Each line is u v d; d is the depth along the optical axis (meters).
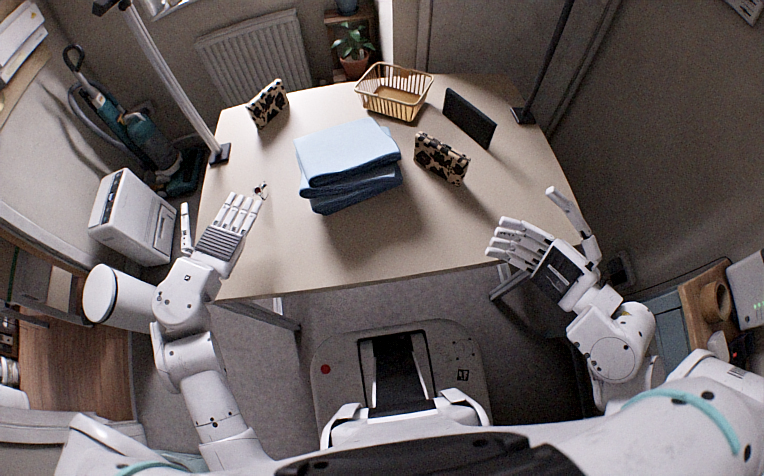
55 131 0.668
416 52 0.843
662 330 0.504
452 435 0.126
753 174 0.334
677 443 0.050
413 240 0.592
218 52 1.035
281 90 0.704
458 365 0.791
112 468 0.061
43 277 0.973
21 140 0.461
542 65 0.557
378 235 0.597
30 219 0.557
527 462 0.074
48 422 0.455
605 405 0.303
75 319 1.007
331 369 0.792
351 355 0.809
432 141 0.579
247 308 0.740
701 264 0.574
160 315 0.324
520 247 0.420
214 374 0.334
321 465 0.101
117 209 0.920
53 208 0.700
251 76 1.223
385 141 0.599
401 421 0.311
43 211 0.636
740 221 0.406
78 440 0.082
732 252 0.444
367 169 0.560
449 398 0.411
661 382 0.261
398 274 0.565
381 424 0.306
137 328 1.005
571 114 1.137
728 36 0.255
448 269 0.568
